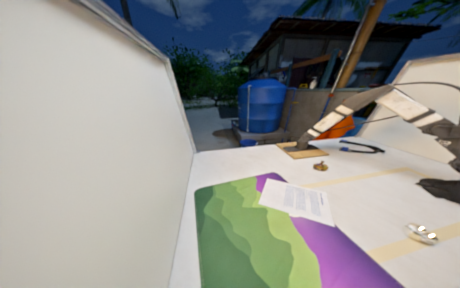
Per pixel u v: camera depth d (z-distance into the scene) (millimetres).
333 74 1524
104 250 137
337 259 276
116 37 220
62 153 114
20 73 97
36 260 89
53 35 124
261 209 395
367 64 3522
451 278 247
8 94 89
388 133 782
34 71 105
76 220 116
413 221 352
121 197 171
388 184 485
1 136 83
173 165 389
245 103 2009
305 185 491
